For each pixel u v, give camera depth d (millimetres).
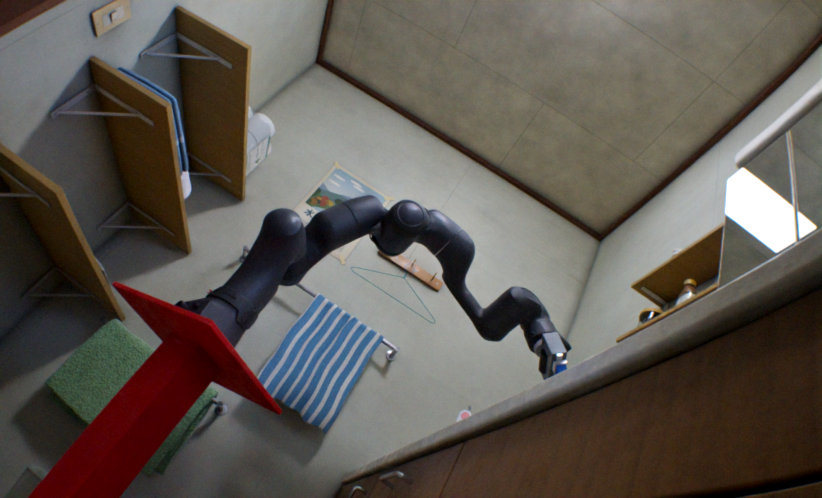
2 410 1356
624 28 1580
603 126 1891
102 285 1324
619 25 1582
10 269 1316
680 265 1266
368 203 1261
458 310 1913
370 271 1900
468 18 1859
